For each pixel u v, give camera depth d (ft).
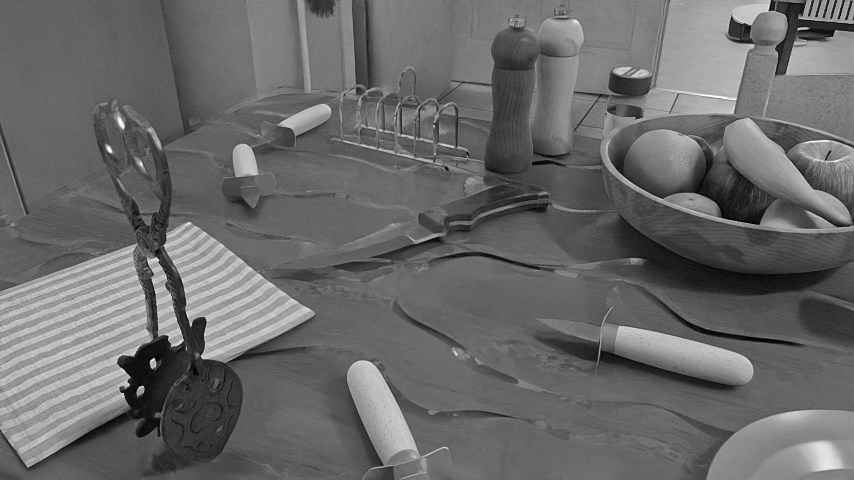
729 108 10.539
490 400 1.605
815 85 2.862
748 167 2.011
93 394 1.595
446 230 2.242
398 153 2.739
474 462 1.448
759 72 2.868
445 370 1.694
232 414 1.449
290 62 7.512
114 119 1.133
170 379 1.451
